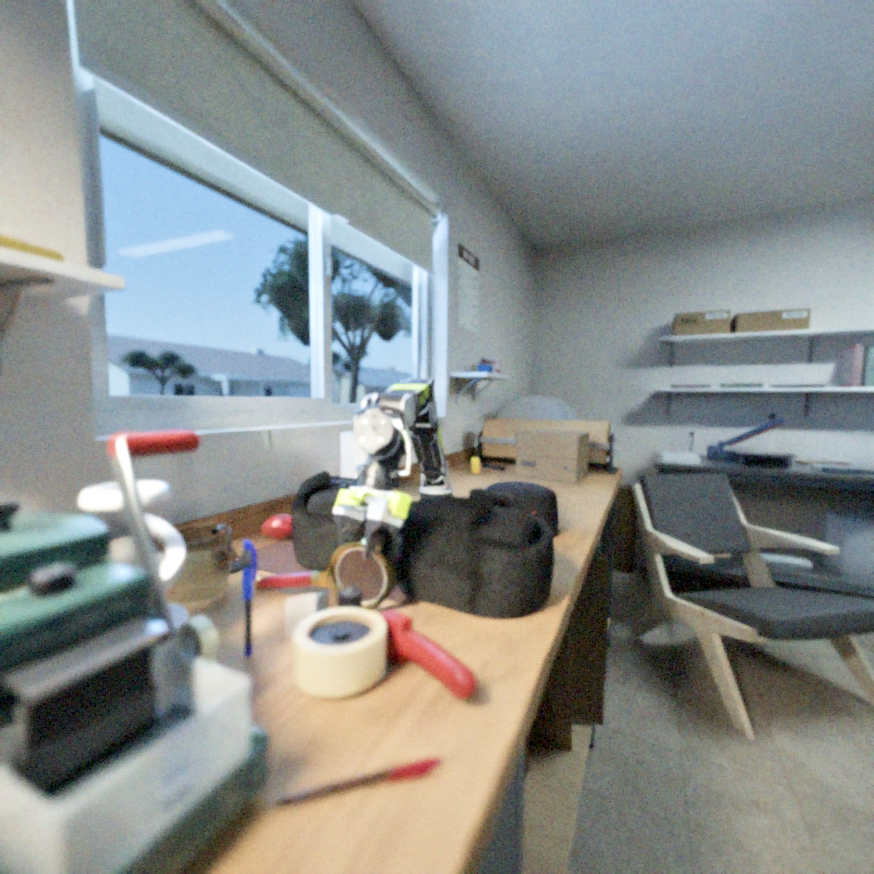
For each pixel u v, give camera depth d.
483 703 0.491
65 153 0.748
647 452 3.319
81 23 0.813
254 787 0.362
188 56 0.990
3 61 0.679
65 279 0.604
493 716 0.471
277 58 1.215
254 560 0.568
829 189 2.608
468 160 2.278
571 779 1.299
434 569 0.703
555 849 1.102
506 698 0.499
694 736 1.678
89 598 0.364
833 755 1.612
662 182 2.511
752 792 1.451
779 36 1.533
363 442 0.670
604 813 1.363
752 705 1.856
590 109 1.892
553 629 0.649
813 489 2.921
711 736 1.681
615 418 3.398
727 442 2.902
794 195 2.677
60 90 0.741
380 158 1.611
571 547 1.012
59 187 0.742
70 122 0.753
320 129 1.377
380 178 1.679
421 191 1.957
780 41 1.554
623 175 2.433
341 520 0.737
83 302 0.776
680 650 2.245
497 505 0.832
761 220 2.954
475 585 0.678
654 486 2.338
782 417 2.966
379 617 0.563
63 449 0.758
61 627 0.347
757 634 1.661
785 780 1.500
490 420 2.349
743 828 1.331
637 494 2.343
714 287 3.082
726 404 3.092
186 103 0.988
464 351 2.335
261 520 1.106
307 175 1.326
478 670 0.549
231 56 1.091
